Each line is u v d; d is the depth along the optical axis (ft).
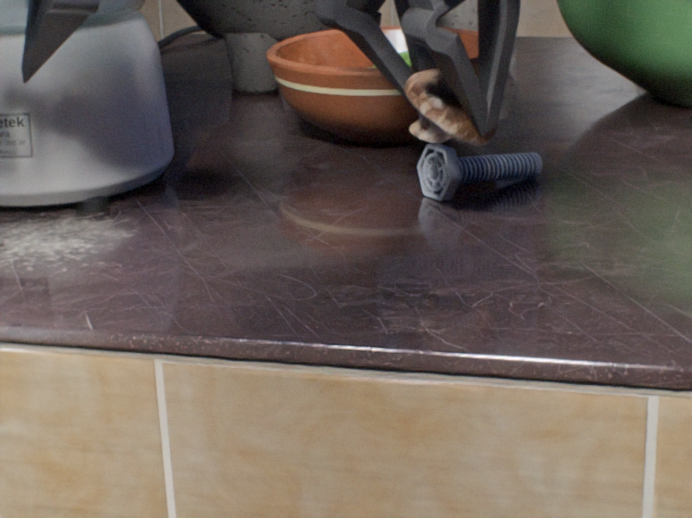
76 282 1.949
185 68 3.510
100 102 2.244
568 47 3.612
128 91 2.282
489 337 1.698
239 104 3.065
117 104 2.267
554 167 2.458
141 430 1.817
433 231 2.120
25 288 1.932
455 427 1.697
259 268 1.981
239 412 1.769
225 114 2.971
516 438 1.681
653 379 1.602
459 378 1.676
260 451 1.781
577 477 1.679
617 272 1.911
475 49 2.788
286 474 1.783
